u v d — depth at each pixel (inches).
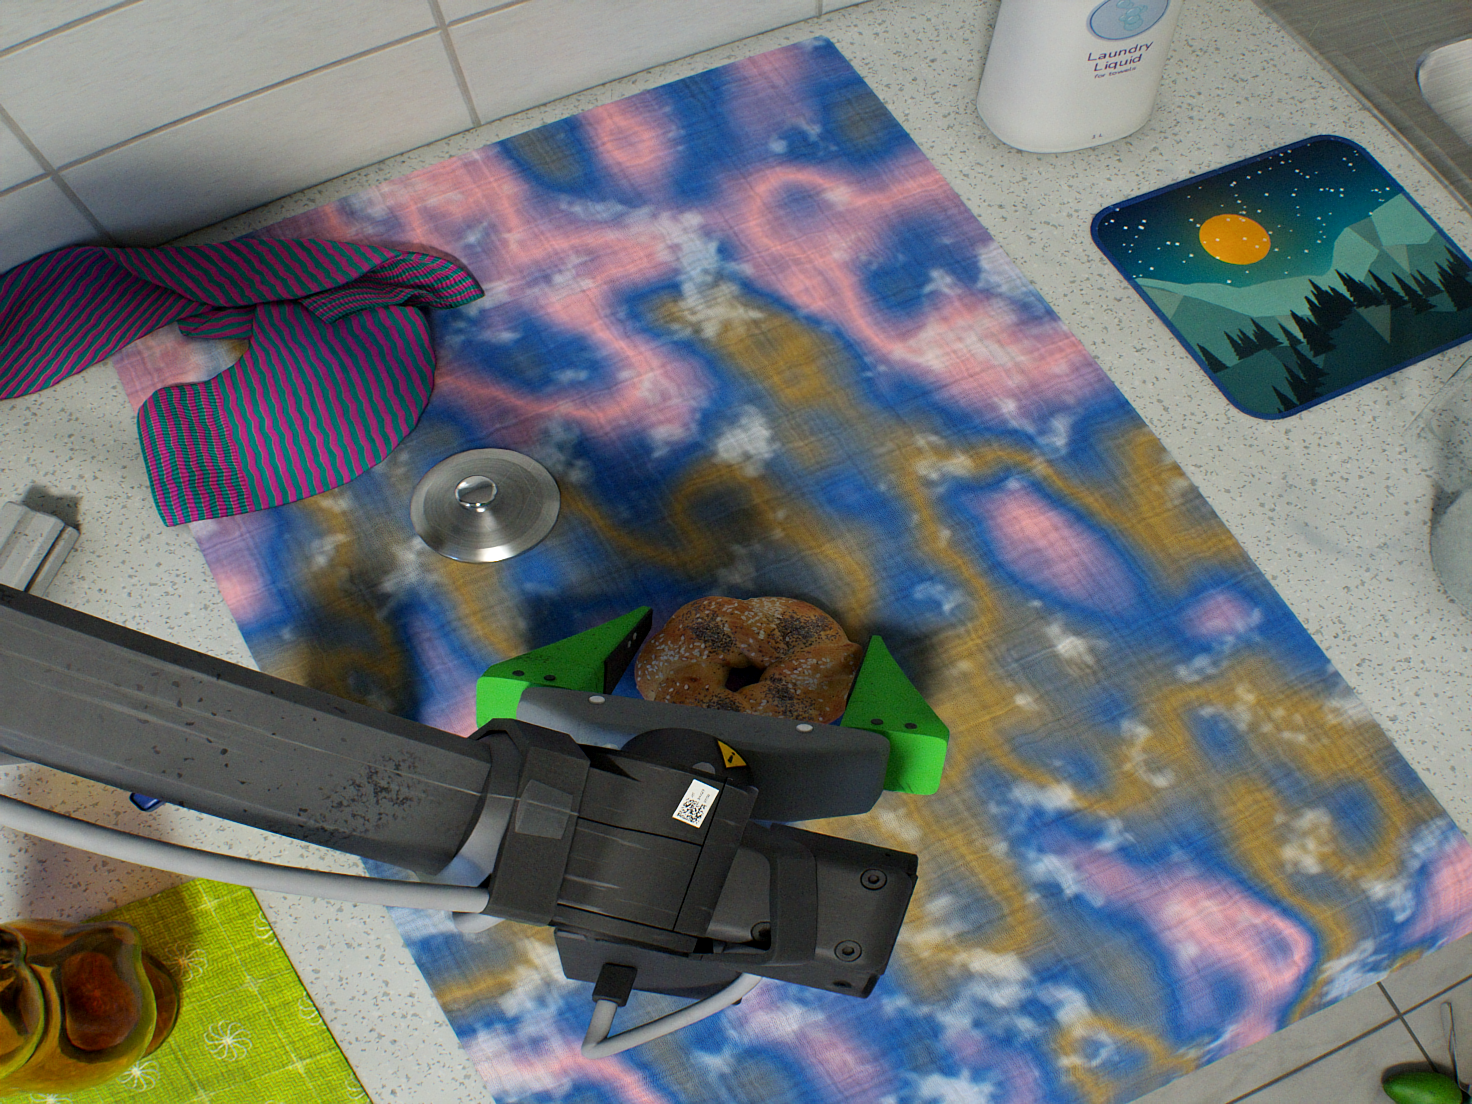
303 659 26.71
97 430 28.72
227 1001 24.24
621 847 14.97
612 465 28.09
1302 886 24.53
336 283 28.65
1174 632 26.58
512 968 24.48
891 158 30.75
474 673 26.56
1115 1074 24.15
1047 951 24.33
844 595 27.00
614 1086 23.64
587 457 28.17
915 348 28.94
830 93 31.47
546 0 28.16
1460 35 32.15
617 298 29.52
